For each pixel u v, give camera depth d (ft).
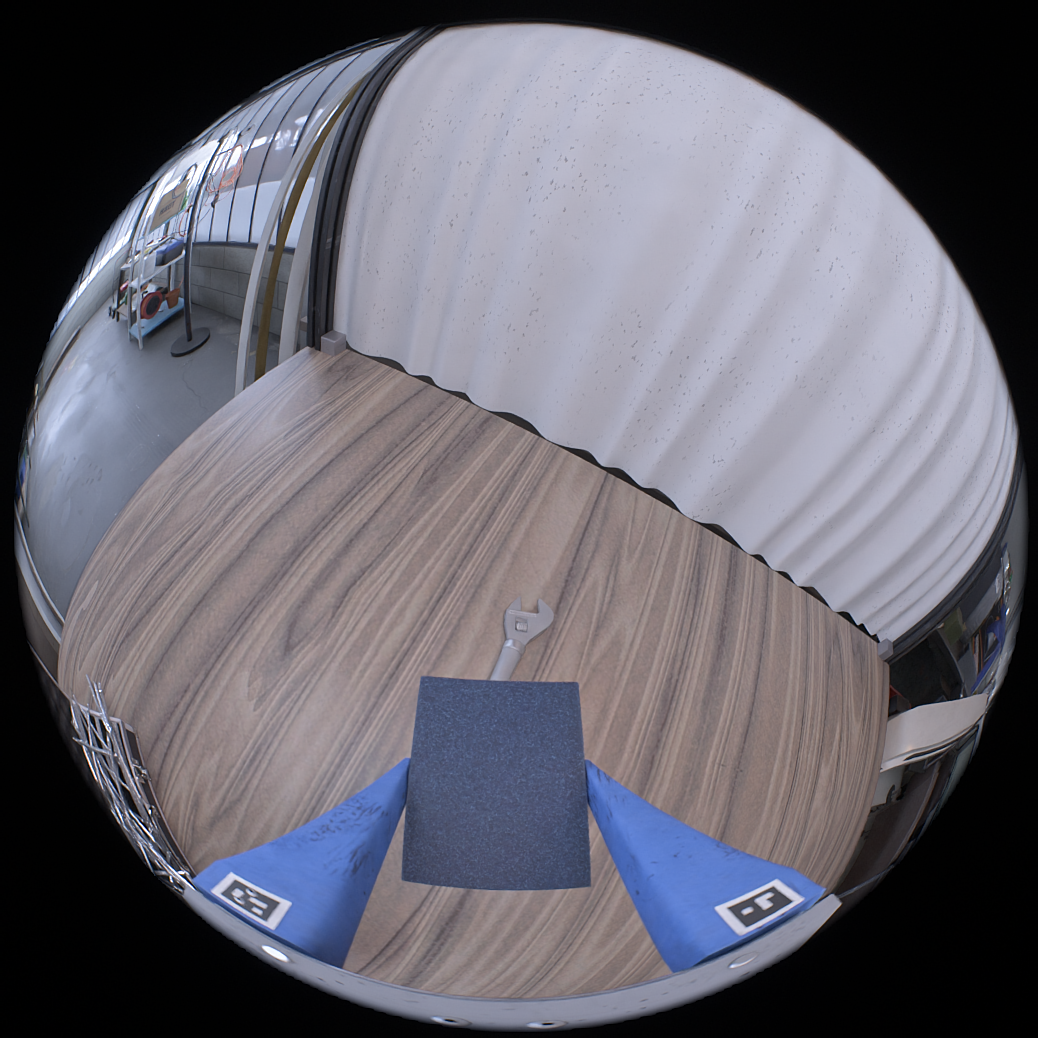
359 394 2.190
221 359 6.126
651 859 0.256
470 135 1.219
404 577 1.644
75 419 3.930
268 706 1.174
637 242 1.432
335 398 2.124
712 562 2.174
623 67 0.629
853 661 2.058
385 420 2.121
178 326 6.458
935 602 1.729
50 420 3.105
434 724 0.536
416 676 1.426
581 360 1.955
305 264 4.476
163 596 1.216
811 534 2.012
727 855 0.228
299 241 4.264
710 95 0.604
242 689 1.169
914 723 1.810
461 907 0.917
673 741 1.510
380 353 2.425
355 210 1.725
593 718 1.502
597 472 2.322
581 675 1.601
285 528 1.601
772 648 1.936
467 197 1.534
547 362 2.099
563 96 0.946
